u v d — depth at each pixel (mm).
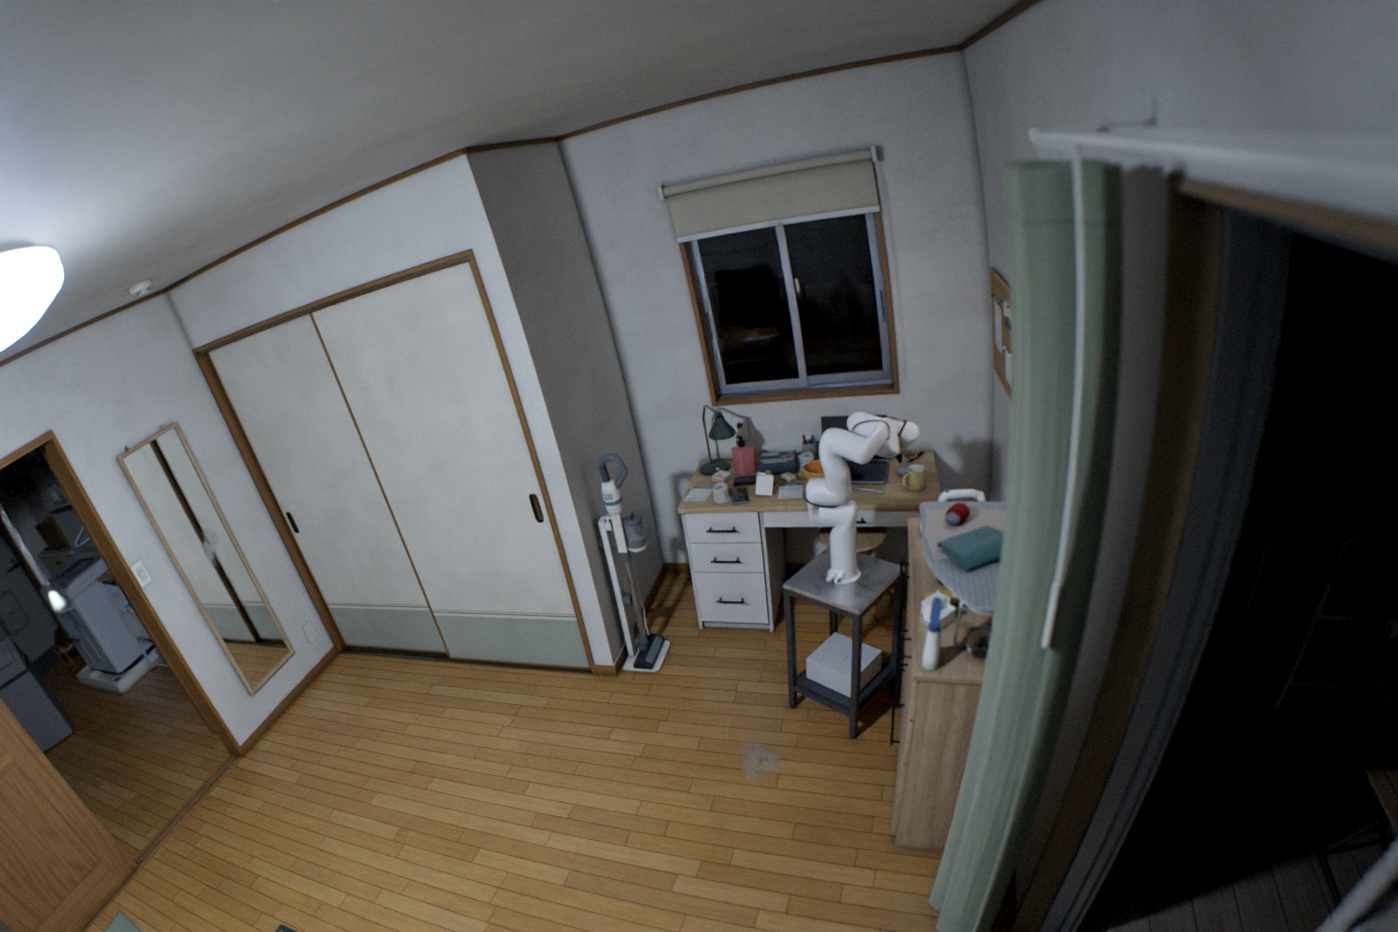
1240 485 734
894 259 2291
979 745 1382
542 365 2593
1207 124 478
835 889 1983
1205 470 765
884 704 2509
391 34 665
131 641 5171
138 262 1820
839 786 2299
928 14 1081
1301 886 1144
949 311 2282
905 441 2083
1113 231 638
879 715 2477
